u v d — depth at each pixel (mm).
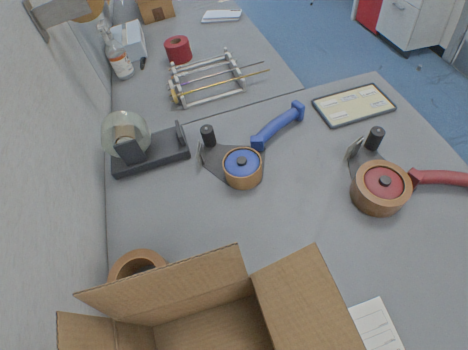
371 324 389
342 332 245
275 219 508
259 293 308
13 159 325
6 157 312
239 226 508
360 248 459
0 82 330
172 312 363
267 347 388
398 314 392
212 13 1098
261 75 840
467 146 1533
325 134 611
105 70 892
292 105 619
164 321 406
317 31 2422
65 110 518
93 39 843
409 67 2008
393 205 444
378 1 2074
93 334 266
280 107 677
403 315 390
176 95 773
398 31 1962
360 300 412
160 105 813
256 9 2809
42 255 328
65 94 537
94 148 615
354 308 406
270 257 469
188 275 278
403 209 489
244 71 861
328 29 2427
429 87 1859
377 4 2100
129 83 901
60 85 523
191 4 1223
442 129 1628
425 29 1851
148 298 292
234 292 370
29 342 250
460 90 1814
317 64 2127
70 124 525
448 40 1920
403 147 567
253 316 415
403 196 450
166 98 828
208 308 417
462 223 457
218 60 905
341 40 2300
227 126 660
